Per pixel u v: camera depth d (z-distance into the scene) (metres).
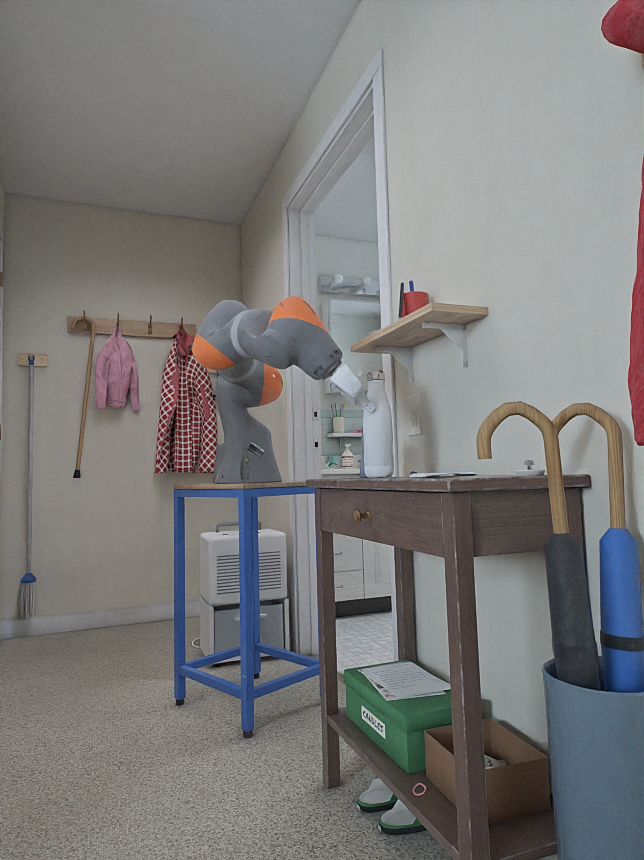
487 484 0.958
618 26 0.837
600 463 1.023
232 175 3.056
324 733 1.500
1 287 2.987
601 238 1.024
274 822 1.348
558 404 1.116
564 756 0.847
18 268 3.179
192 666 2.090
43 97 2.415
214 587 2.450
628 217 0.973
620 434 0.934
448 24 1.476
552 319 1.131
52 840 1.314
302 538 2.600
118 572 3.228
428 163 1.560
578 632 0.846
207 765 1.619
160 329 3.403
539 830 1.006
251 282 3.385
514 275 1.235
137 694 2.166
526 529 1.013
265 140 2.749
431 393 1.541
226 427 2.068
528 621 1.194
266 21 2.042
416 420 1.602
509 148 1.253
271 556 2.548
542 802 1.059
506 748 1.186
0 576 3.027
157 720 1.928
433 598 1.532
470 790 0.922
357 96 1.962
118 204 3.346
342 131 2.116
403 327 1.402
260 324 1.486
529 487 0.989
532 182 1.186
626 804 0.794
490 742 1.233
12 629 3.020
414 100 1.632
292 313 1.357
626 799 0.795
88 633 3.051
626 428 0.973
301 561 2.589
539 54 1.172
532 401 1.182
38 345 3.181
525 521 1.013
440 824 1.027
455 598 0.949
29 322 3.175
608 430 0.941
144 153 2.833
